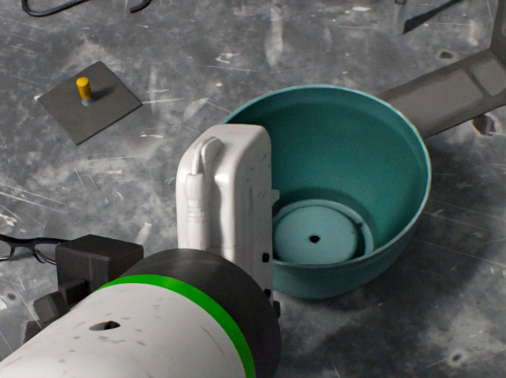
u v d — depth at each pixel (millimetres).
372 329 798
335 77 929
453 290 805
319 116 815
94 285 629
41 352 440
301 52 950
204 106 935
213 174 579
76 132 939
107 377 429
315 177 849
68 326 468
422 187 747
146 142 924
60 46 1000
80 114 949
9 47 1009
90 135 934
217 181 578
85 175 916
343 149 830
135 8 1004
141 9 1006
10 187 922
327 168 844
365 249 830
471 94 894
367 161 823
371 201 830
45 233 891
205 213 578
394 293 811
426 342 786
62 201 905
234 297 535
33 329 844
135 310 482
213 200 581
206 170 572
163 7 1005
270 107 802
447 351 780
